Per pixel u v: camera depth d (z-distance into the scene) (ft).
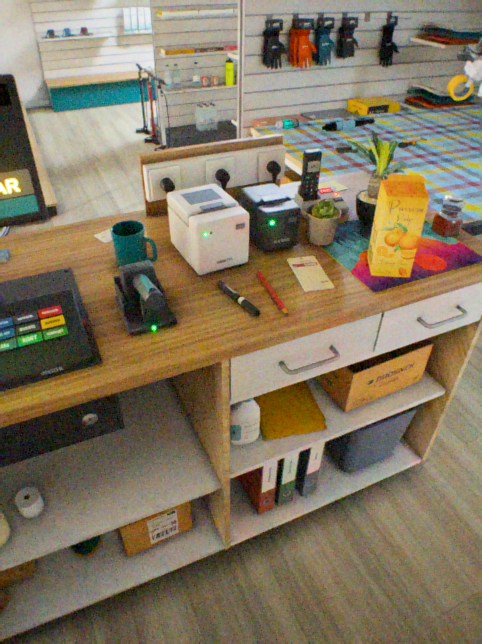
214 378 3.438
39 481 4.169
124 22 17.910
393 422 5.012
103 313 3.311
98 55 18.439
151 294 2.838
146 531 4.546
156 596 4.708
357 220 4.425
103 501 4.031
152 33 13.513
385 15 9.563
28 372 2.774
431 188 6.457
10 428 2.745
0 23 16.555
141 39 18.734
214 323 3.234
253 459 4.262
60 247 4.011
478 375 7.170
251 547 5.115
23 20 16.794
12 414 2.646
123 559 4.664
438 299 3.793
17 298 3.420
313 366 3.389
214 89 15.087
